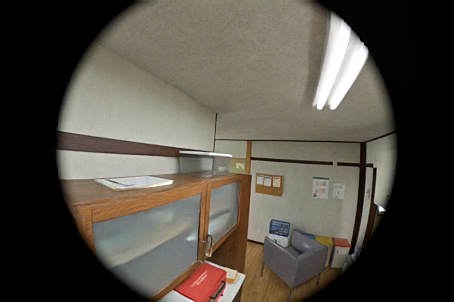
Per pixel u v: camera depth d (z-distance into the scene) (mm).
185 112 1143
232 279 1093
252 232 3361
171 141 1024
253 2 391
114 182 524
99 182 502
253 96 1100
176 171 1077
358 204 2526
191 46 611
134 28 496
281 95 1042
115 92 667
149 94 848
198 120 1298
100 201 349
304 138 2818
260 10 417
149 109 855
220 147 3924
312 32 473
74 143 510
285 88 932
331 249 2363
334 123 1603
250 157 3543
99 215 329
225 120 1880
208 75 850
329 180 2812
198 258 730
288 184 3142
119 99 689
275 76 805
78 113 526
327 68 605
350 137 2302
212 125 1516
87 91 551
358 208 2517
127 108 731
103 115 625
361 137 2206
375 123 1393
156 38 560
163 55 676
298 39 520
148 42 582
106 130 642
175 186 621
